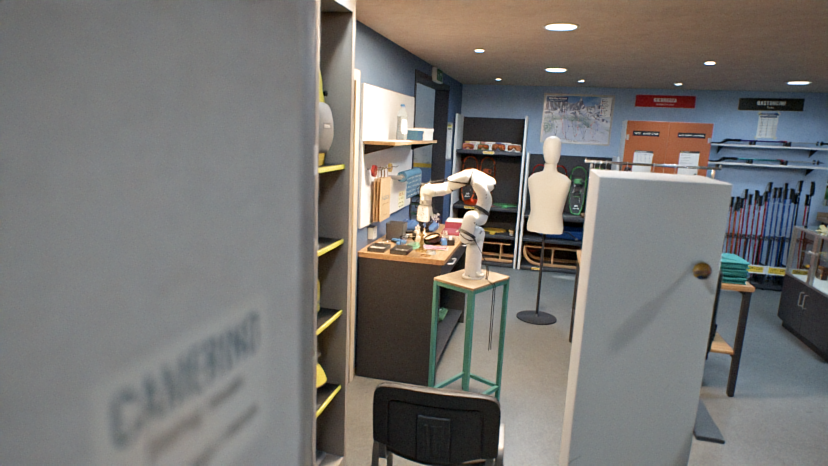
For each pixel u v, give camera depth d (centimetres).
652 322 153.0
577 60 450.5
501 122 718.5
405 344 363.3
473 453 198.1
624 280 152.8
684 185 144.6
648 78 558.9
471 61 487.2
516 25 316.8
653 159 640.4
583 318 158.0
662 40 343.5
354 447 292.2
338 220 242.3
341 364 255.1
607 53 406.2
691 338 151.2
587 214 176.4
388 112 394.5
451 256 386.3
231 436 36.3
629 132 641.5
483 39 369.4
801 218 653.6
